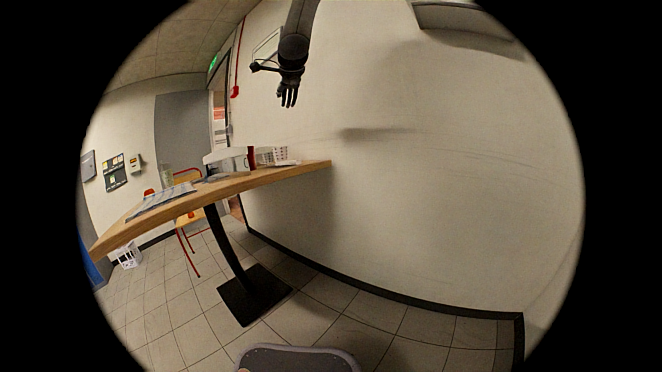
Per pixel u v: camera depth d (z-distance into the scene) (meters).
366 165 0.531
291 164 0.514
